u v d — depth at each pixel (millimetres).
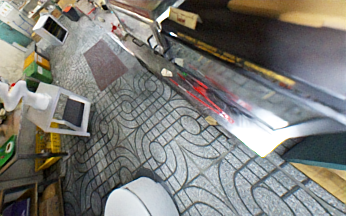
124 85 1500
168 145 986
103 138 1299
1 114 1495
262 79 257
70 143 1484
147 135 1099
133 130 1183
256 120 386
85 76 1984
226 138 841
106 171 1125
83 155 1320
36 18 4014
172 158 934
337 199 566
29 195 1052
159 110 1152
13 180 1207
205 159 843
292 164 635
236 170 753
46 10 4026
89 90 1773
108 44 2096
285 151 698
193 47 370
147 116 1181
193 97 577
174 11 393
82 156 1320
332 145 475
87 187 1141
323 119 210
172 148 964
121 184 1018
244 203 683
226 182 750
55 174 1380
